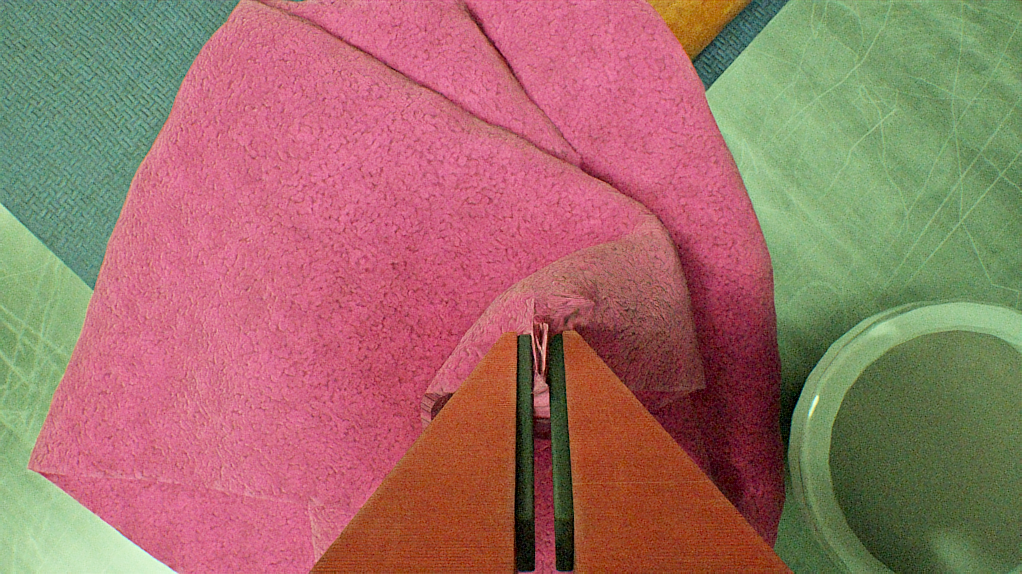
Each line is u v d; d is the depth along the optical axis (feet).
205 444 0.542
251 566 0.602
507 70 0.533
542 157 0.498
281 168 0.502
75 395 0.566
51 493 0.616
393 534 0.259
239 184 0.512
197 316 0.534
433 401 0.392
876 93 0.625
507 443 0.293
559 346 0.344
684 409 0.545
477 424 0.302
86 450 0.559
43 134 0.627
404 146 0.490
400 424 0.515
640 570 0.242
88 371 0.564
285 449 0.517
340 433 0.515
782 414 0.610
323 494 0.517
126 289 0.552
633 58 0.530
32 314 0.625
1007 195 0.618
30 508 0.615
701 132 0.546
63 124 0.627
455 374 0.381
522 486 0.279
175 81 0.628
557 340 0.348
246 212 0.514
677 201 0.564
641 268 0.433
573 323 0.357
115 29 0.631
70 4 0.633
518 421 0.307
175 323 0.542
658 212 0.570
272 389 0.510
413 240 0.507
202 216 0.525
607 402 0.309
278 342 0.507
